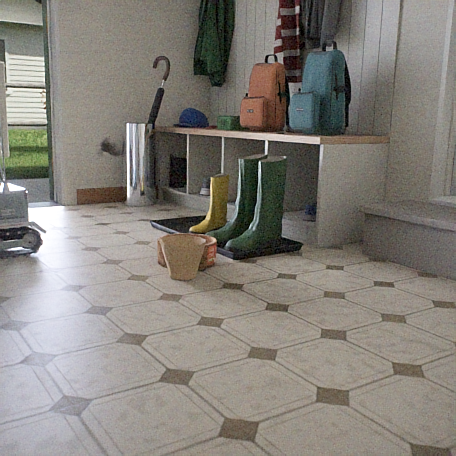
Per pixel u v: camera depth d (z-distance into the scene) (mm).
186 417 1000
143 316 1492
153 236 2465
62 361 1214
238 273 1915
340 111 2335
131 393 1081
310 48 2676
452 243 1874
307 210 2416
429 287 1800
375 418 1009
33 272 1877
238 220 2342
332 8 2493
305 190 2689
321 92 2351
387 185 2452
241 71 3279
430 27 2197
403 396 1091
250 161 2297
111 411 1015
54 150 3220
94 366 1193
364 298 1677
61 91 3094
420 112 2273
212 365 1209
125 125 3173
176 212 3076
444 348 1323
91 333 1371
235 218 2344
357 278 1884
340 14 2577
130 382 1125
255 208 2240
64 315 1488
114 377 1145
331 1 2483
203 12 3275
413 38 2269
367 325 1459
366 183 2384
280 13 2749
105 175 3325
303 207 2702
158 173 3480
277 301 1634
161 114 3452
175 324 1440
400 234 2056
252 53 3173
